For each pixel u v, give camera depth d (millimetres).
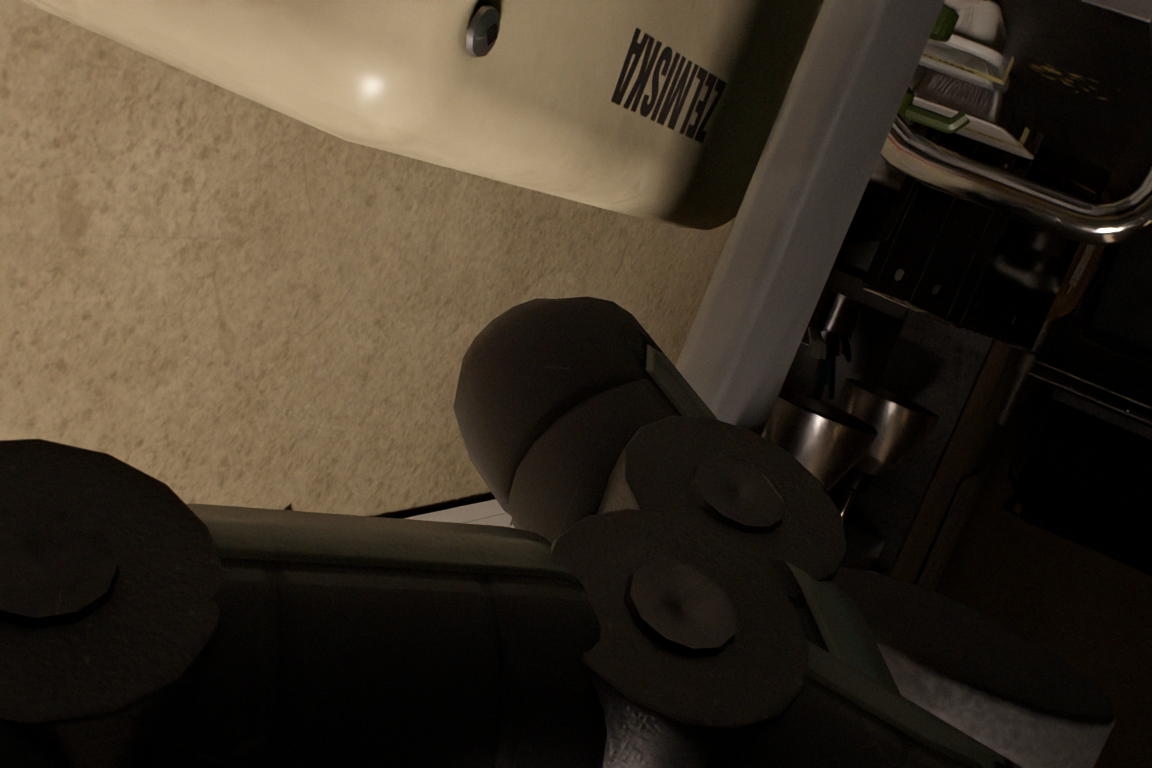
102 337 441
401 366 621
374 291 575
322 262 532
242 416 528
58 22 374
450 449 702
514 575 78
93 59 391
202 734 67
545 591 78
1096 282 3237
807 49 226
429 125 193
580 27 214
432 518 710
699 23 254
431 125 193
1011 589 3700
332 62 184
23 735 61
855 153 243
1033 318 1906
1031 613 3683
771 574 102
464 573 77
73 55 384
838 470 1811
